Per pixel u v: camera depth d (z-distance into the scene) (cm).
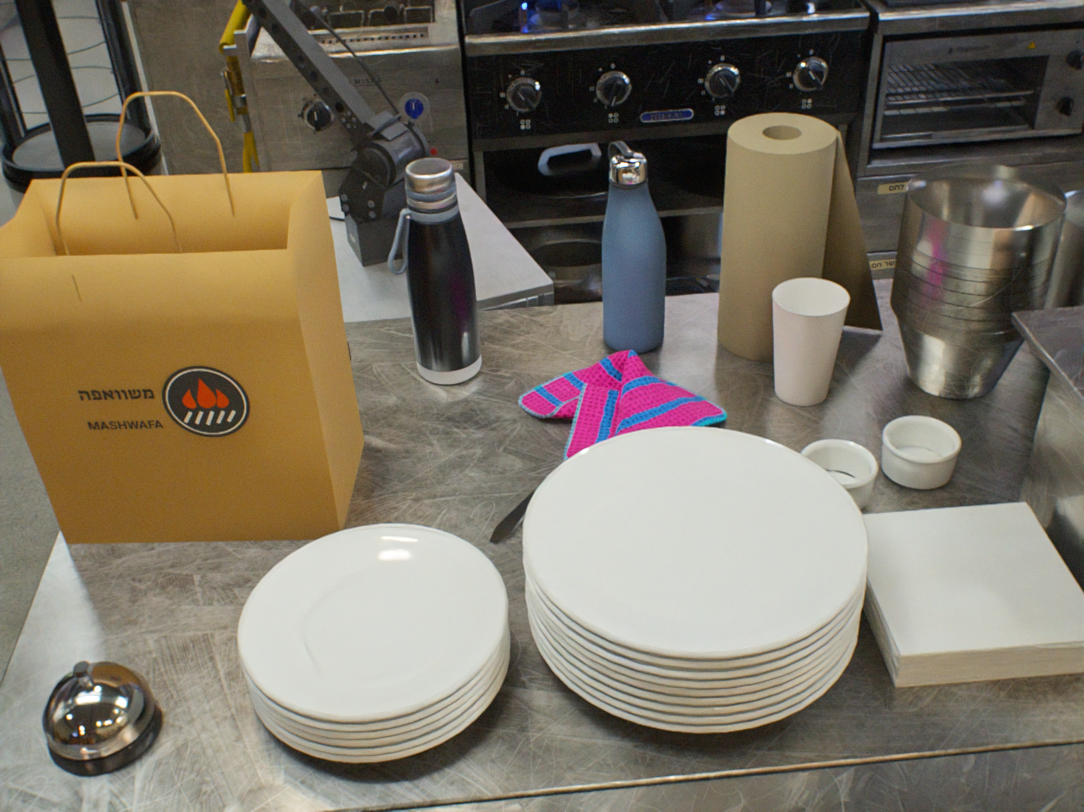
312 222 102.3
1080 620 91.3
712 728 85.5
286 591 94.3
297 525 107.4
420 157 164.0
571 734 88.9
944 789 83.5
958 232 109.1
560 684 92.9
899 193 252.4
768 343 128.1
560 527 94.2
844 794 83.5
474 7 242.0
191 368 97.3
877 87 245.1
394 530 99.1
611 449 101.4
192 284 92.9
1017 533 99.7
